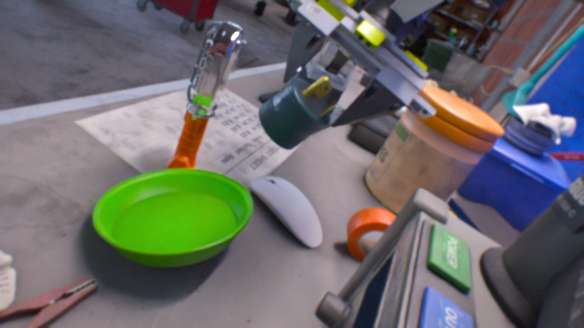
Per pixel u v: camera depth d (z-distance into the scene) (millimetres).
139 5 3688
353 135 679
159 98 534
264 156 511
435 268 195
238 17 5339
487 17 6748
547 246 192
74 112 425
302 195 429
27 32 2392
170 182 366
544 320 156
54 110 413
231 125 551
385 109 354
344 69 648
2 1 2646
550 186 579
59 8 2957
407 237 235
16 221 280
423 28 379
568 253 183
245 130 555
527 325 186
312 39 371
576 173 748
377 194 532
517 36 3233
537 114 651
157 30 3444
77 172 347
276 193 411
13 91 1809
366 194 533
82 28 2797
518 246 212
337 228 435
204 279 302
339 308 264
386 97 353
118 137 417
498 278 207
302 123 349
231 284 308
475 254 235
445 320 160
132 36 3064
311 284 343
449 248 213
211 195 365
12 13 2544
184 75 2800
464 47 5261
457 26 7018
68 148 370
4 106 1689
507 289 200
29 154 343
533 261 196
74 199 319
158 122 478
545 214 209
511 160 601
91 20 3008
